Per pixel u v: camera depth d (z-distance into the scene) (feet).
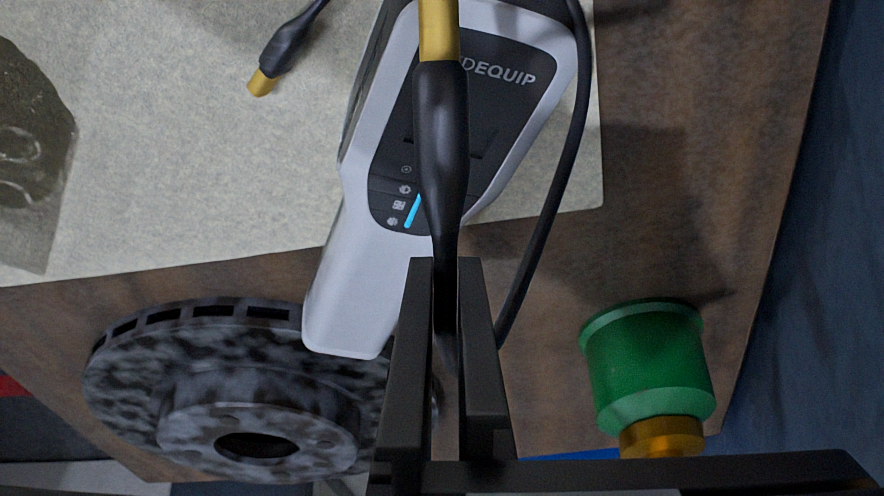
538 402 1.902
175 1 0.956
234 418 1.605
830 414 1.306
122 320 1.556
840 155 1.138
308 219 1.312
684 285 1.513
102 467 9.462
